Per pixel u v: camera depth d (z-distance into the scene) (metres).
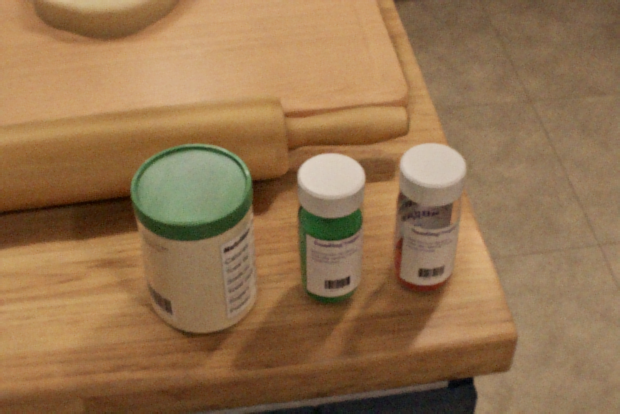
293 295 0.633
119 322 0.617
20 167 0.649
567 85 2.287
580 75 2.316
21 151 0.650
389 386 0.624
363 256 0.657
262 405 0.621
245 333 0.611
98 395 0.588
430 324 0.616
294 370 0.598
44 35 0.820
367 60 0.788
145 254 0.583
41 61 0.793
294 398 0.618
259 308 0.626
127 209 0.689
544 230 1.950
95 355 0.599
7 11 0.849
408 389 0.630
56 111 0.746
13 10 0.849
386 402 0.624
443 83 2.289
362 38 0.811
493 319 0.618
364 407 0.622
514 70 2.327
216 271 0.574
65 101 0.754
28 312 0.622
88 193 0.667
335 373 0.606
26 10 0.849
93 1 0.805
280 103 0.682
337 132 0.692
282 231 0.674
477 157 2.105
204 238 0.552
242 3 0.849
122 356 0.598
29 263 0.653
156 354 0.600
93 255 0.658
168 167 0.581
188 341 0.607
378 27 0.822
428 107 0.768
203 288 0.581
